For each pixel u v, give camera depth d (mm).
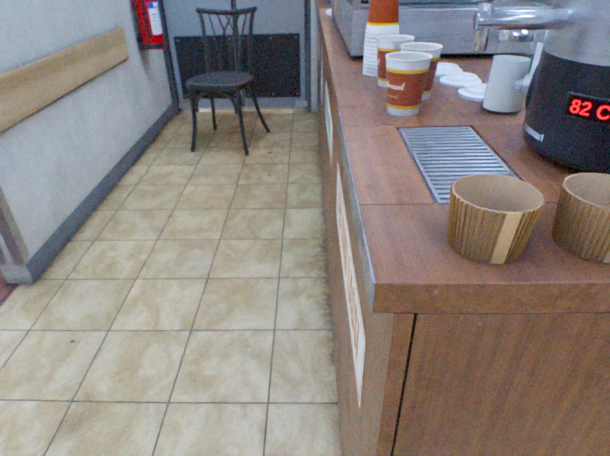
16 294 1780
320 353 1472
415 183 524
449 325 391
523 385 434
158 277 1851
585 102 478
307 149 3042
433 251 404
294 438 1217
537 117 549
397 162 578
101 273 1886
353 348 750
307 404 1307
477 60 1104
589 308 376
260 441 1212
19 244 1744
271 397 1331
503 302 375
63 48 2067
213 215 2289
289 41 3494
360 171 558
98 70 2378
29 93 1778
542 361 414
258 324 1595
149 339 1549
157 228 2191
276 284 1788
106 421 1276
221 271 1874
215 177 2689
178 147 3134
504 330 393
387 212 467
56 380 1406
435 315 385
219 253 1989
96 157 2400
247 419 1271
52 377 1416
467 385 436
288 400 1321
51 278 1866
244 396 1337
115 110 2641
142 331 1584
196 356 1477
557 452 498
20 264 1784
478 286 366
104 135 2496
